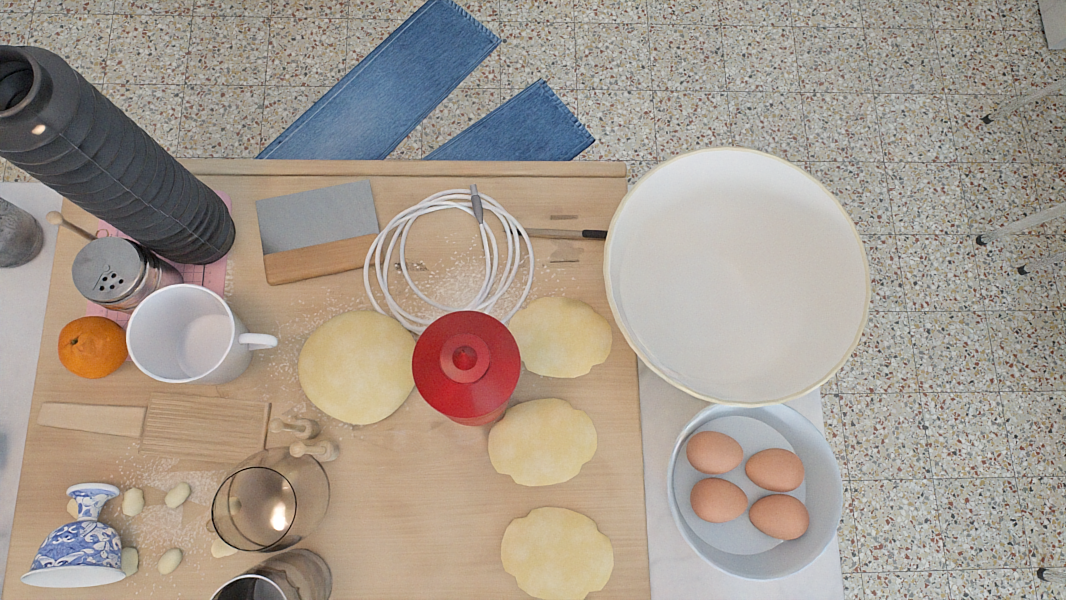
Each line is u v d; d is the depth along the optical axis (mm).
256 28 1691
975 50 1787
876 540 1475
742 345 678
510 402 652
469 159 1630
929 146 1712
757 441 672
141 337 563
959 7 1817
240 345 583
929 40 1787
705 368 656
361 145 1624
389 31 1709
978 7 1820
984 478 1519
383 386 602
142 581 598
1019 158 1717
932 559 1471
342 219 679
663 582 640
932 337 1592
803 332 649
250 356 637
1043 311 1622
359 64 1675
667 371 598
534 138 1652
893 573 1460
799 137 1699
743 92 1721
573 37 1732
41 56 413
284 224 675
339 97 1651
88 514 577
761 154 624
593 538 616
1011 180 1701
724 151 625
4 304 669
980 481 1517
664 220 684
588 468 642
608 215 704
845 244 620
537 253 690
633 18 1755
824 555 653
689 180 652
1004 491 1515
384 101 1654
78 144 425
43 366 637
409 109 1653
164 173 521
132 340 547
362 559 612
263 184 692
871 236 1645
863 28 1785
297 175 701
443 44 1701
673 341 679
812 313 650
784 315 673
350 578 608
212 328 644
